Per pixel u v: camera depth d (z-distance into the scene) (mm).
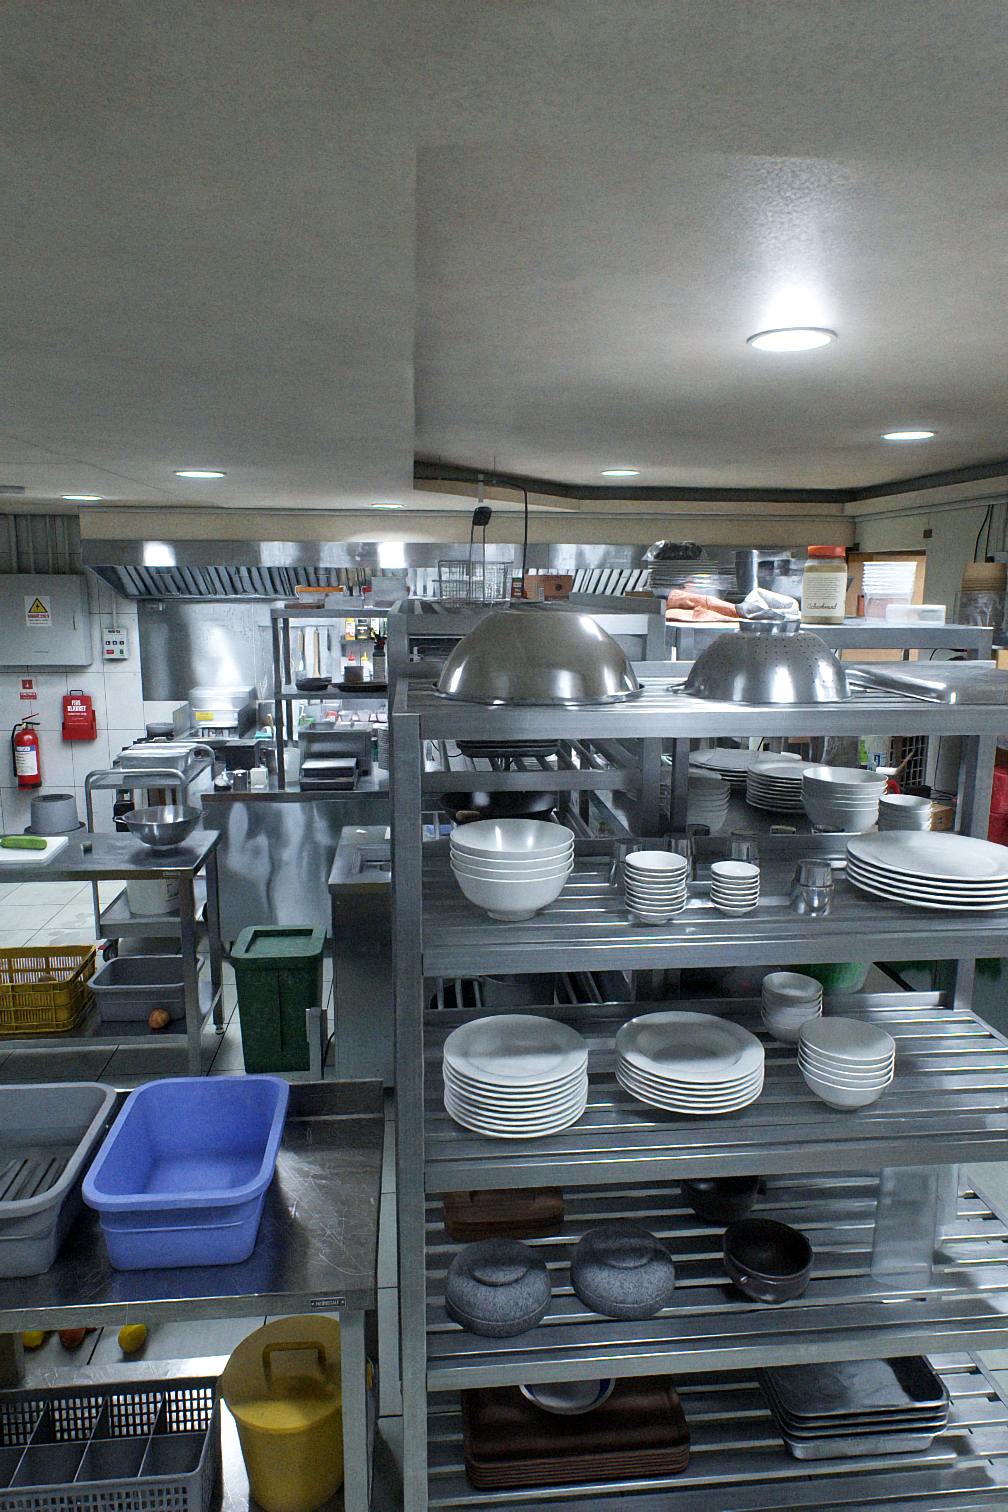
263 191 1013
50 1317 1479
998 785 3791
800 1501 1725
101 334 1617
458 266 1721
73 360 1813
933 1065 1831
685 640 1946
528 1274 1684
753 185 1360
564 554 5871
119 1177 1655
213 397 2177
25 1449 1697
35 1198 1501
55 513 6242
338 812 4584
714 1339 1639
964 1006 2065
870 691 1672
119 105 830
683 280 1794
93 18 701
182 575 6272
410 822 1395
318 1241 1628
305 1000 3586
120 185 1000
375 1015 3290
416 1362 1555
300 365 1843
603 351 2356
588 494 5825
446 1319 1670
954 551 4931
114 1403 1817
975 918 1590
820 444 3938
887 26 705
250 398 2187
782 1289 1671
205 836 3753
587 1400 1844
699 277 1775
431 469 4698
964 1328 1656
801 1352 1624
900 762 4713
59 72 777
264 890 4617
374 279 1310
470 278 1790
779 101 816
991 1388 1969
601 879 1784
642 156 1269
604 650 1517
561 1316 1680
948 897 1566
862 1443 1792
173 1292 1510
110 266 1262
